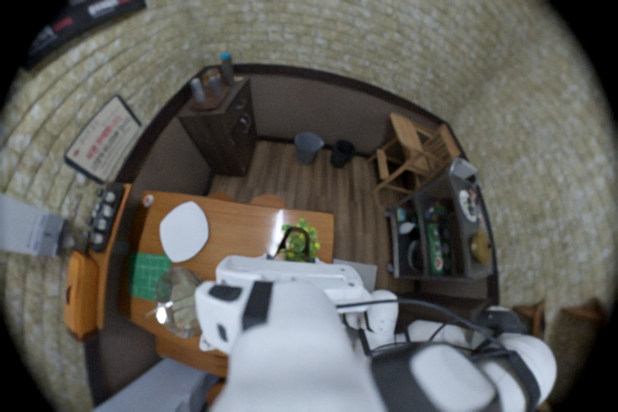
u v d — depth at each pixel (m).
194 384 0.454
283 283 0.115
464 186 0.775
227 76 0.729
